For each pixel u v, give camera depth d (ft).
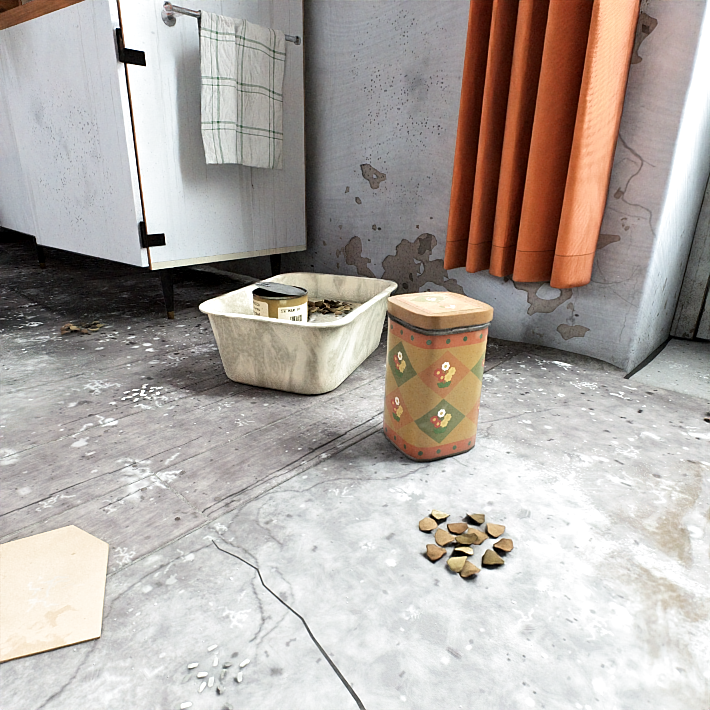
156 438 2.307
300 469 2.090
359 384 2.936
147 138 3.411
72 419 2.459
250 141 3.742
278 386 2.789
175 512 1.817
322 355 2.634
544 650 1.310
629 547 1.679
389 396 2.245
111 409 2.568
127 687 1.198
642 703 1.183
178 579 1.516
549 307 3.430
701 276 3.691
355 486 1.978
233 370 2.860
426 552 1.640
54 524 1.741
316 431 2.401
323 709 1.160
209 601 1.442
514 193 3.145
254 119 3.688
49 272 5.826
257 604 1.436
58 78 3.620
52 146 3.934
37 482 1.971
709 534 1.747
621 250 3.036
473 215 3.292
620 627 1.380
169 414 2.534
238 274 5.809
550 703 1.180
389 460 2.161
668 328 3.857
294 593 1.475
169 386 2.852
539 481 2.030
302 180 4.485
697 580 1.547
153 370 3.072
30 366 3.088
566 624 1.387
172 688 1.198
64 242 4.243
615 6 2.540
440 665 1.267
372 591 1.487
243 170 4.018
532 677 1.240
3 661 1.248
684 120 2.694
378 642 1.327
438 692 1.202
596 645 1.326
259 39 3.548
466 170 3.337
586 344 3.315
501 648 1.314
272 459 2.161
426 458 2.137
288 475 2.047
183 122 3.566
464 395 2.103
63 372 3.010
